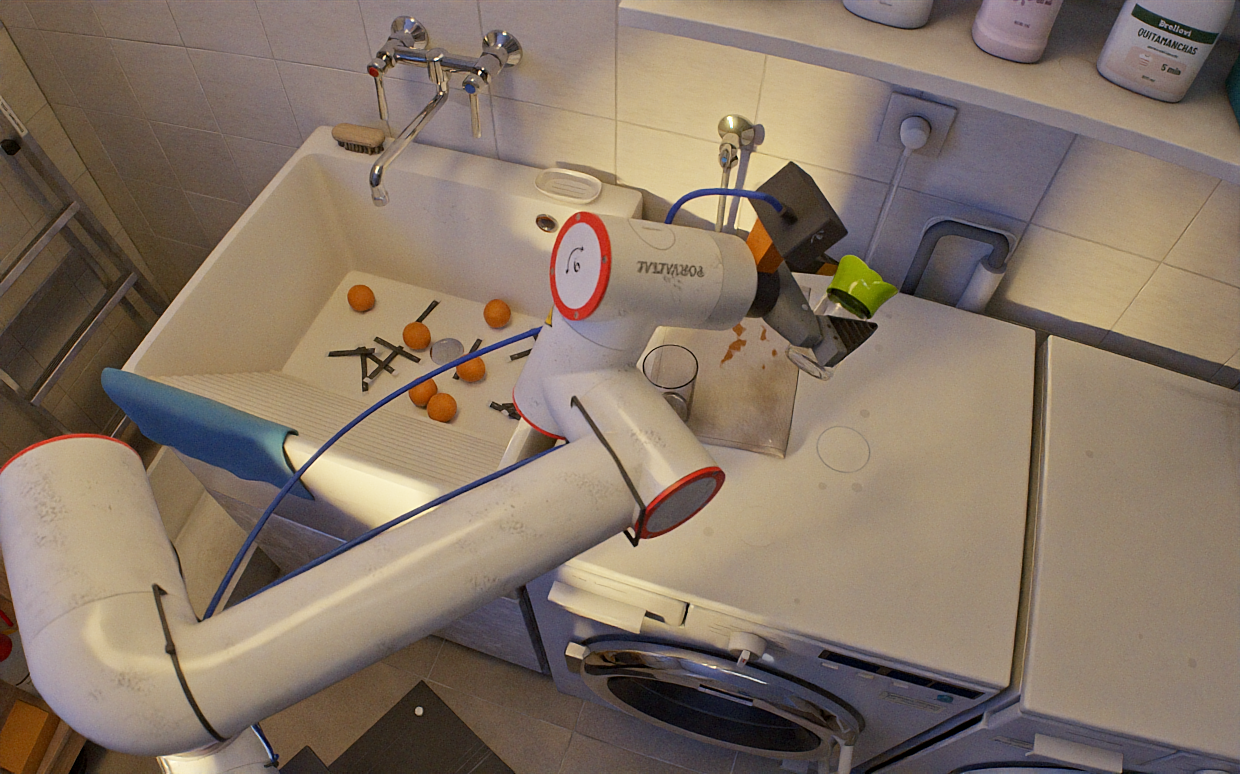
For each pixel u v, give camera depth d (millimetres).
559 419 621
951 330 1135
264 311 1302
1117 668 860
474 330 1454
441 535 518
